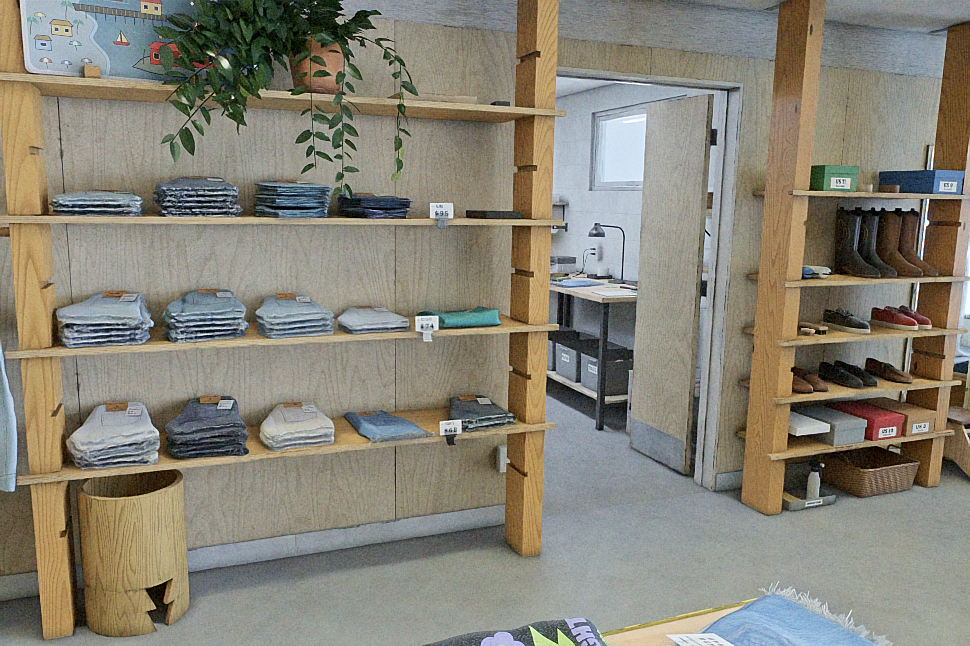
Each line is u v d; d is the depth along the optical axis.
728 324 3.951
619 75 3.490
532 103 2.993
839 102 3.990
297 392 3.171
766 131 3.846
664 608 2.901
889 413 4.037
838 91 3.976
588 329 6.639
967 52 3.870
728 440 4.076
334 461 3.278
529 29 2.988
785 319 3.621
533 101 2.984
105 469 2.581
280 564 3.191
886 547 3.454
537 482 3.253
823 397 3.752
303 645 2.619
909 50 4.124
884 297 4.335
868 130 4.094
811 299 4.135
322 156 2.570
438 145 3.226
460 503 3.537
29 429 2.498
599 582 3.089
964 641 2.716
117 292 2.797
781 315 3.626
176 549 2.730
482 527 3.587
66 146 2.720
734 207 3.848
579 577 3.127
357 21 2.735
